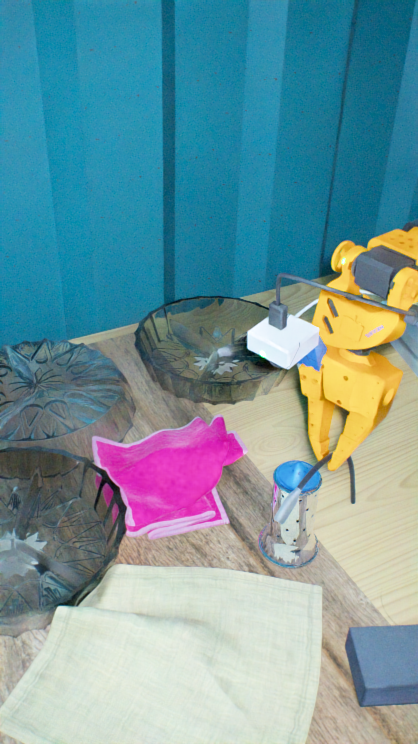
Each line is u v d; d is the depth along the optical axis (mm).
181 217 1020
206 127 963
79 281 971
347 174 1126
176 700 521
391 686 508
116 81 834
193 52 899
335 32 940
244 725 507
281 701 522
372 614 587
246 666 543
